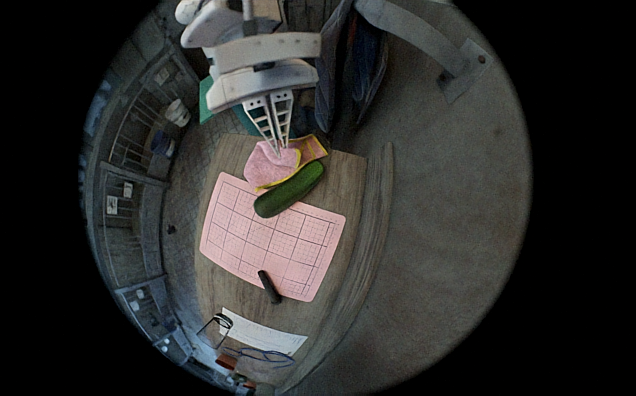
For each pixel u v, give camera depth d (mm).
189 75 878
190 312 662
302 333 175
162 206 1041
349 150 538
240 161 276
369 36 156
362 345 67
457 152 67
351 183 267
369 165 259
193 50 768
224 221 243
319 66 207
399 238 138
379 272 149
